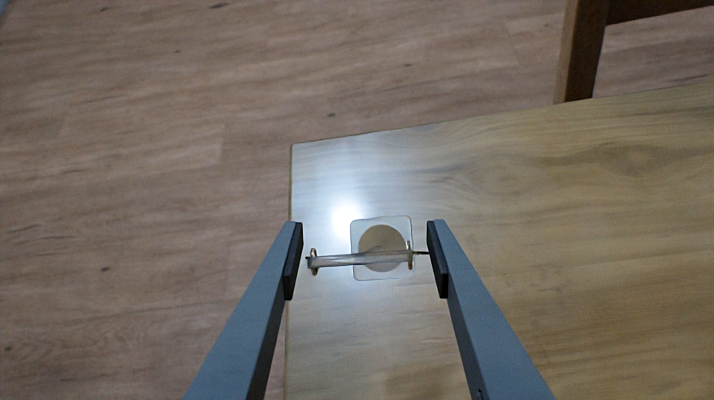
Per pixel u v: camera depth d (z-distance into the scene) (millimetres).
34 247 1307
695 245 255
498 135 313
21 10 1997
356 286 269
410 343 247
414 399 232
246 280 1161
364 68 1518
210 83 1582
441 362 240
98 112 1579
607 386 224
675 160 285
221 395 97
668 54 1370
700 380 220
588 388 224
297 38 1649
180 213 1301
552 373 230
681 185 275
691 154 285
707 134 291
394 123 1373
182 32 1761
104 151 1475
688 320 235
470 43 1513
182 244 1245
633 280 249
